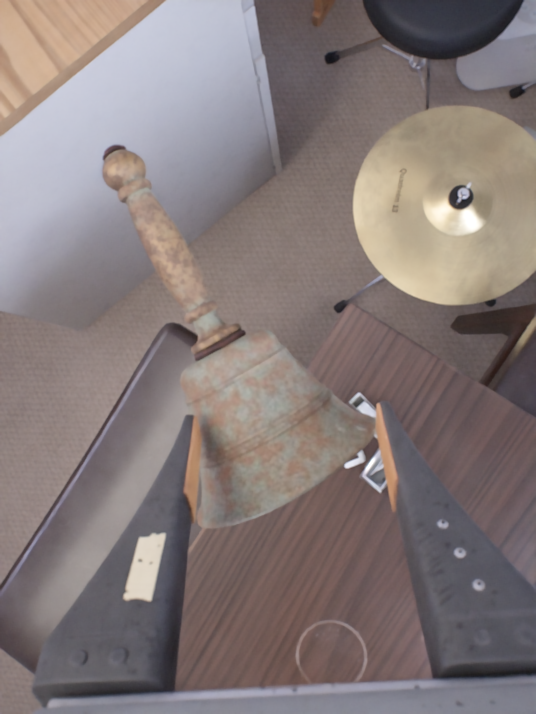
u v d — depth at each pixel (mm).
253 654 547
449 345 1410
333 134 1465
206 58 866
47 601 733
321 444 233
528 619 158
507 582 167
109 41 706
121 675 155
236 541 555
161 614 169
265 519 554
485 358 1401
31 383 1485
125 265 1316
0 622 737
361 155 1456
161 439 738
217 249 1469
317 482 223
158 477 211
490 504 539
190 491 212
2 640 734
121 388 1466
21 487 1470
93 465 753
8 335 1498
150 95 851
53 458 1469
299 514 552
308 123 1472
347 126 1463
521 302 1403
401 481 201
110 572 181
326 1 1426
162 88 856
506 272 960
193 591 555
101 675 156
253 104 1082
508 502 538
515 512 537
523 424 541
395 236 974
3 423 1484
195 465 226
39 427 1476
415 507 191
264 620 548
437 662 159
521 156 969
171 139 993
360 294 1434
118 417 752
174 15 744
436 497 194
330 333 561
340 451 232
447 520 186
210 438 244
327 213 1453
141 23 717
